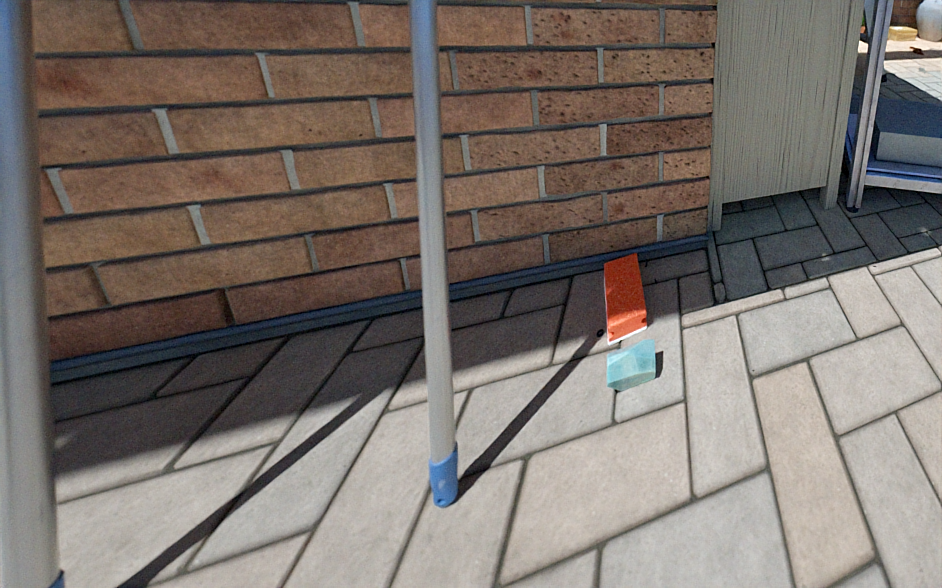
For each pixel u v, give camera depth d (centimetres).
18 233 32.6
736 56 83.3
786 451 52.8
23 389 32.9
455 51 61.0
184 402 52.8
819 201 106.6
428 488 46.8
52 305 51.7
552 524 44.5
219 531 42.1
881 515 47.4
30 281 33.1
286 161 56.9
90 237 51.3
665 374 61.0
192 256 55.6
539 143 68.6
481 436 51.8
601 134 72.6
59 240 50.4
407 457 49.2
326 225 60.4
